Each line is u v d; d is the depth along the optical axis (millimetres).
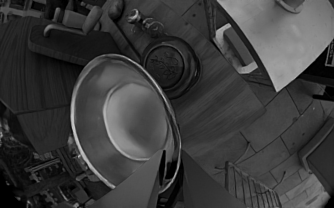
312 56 167
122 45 315
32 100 77
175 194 554
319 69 342
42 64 116
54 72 134
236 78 222
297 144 576
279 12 207
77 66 190
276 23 215
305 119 571
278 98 722
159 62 195
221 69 234
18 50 74
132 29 324
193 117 257
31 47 89
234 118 221
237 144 849
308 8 156
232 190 803
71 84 155
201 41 250
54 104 107
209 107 244
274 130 715
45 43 112
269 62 229
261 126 772
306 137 534
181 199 842
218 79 237
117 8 314
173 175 51
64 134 179
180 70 181
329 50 265
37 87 93
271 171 657
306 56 178
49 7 1509
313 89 551
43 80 107
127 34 334
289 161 582
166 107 59
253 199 663
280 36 213
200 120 251
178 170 51
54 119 120
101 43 261
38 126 92
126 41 311
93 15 167
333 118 338
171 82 186
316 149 368
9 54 55
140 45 313
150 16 302
